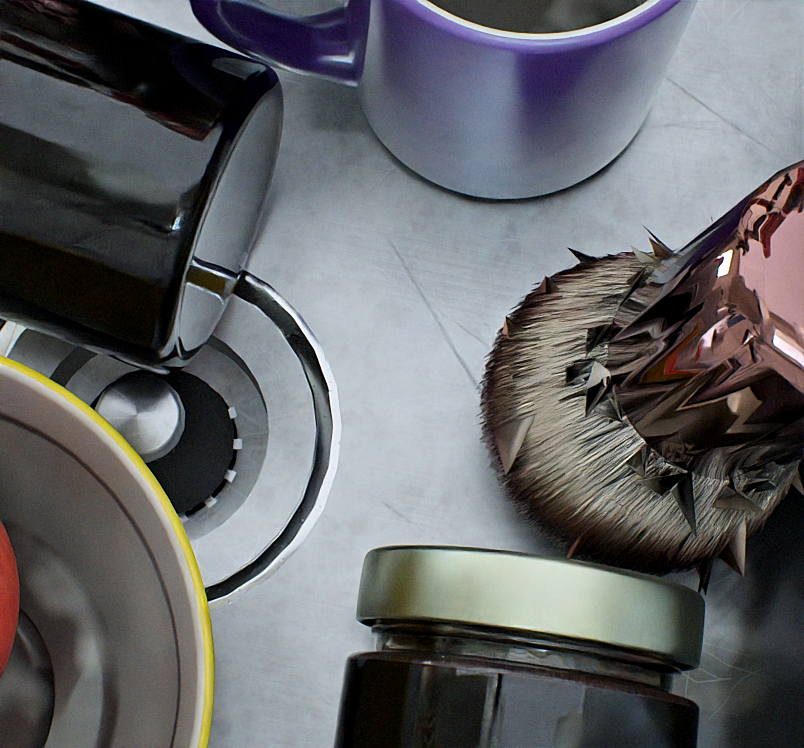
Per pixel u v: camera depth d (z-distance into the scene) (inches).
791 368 11.16
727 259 11.34
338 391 16.13
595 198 16.57
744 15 17.00
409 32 13.39
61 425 13.39
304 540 15.79
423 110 14.75
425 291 16.35
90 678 14.92
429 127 15.06
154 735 13.88
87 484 14.02
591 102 14.20
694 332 11.80
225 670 15.50
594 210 16.54
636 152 16.67
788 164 16.54
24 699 14.88
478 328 16.26
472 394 16.11
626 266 14.04
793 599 15.17
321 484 15.91
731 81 16.84
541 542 15.77
